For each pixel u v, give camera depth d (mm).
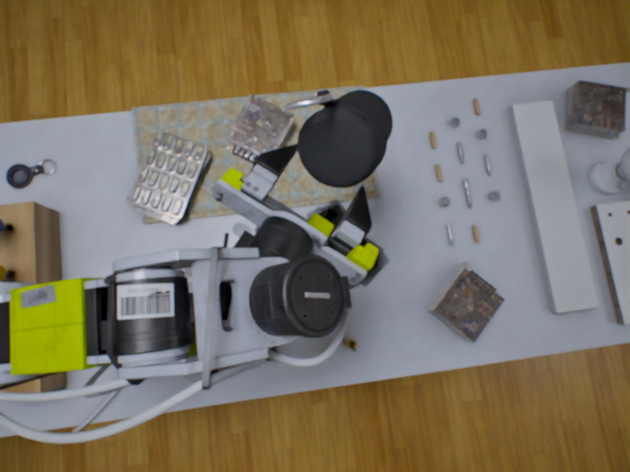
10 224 614
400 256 708
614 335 708
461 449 1413
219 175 708
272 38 1605
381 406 1420
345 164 396
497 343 695
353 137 382
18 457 1335
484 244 720
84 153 705
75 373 652
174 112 720
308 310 281
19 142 702
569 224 717
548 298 711
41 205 639
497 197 721
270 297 269
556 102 768
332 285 300
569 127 743
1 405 639
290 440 1388
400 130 743
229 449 1373
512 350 694
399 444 1405
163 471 1352
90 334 303
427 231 718
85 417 643
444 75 1621
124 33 1575
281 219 378
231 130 689
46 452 1342
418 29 1645
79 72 1542
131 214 694
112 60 1556
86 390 301
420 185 729
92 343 302
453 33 1651
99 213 691
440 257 712
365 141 382
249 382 664
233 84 1568
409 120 747
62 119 712
